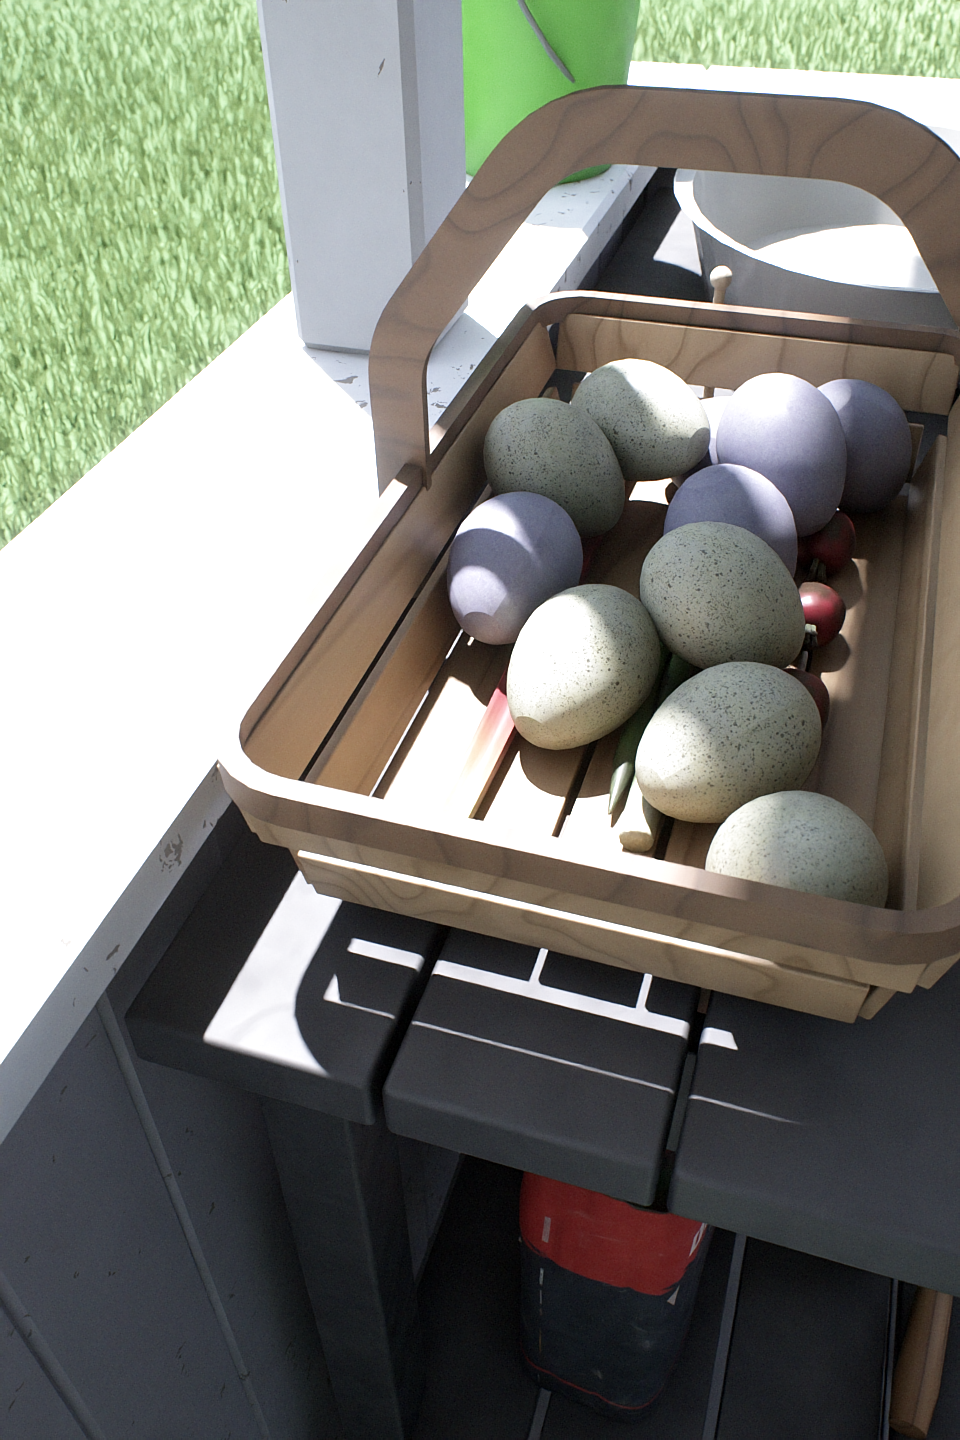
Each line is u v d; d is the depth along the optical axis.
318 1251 0.616
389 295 0.655
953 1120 0.397
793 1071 0.412
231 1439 0.693
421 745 0.508
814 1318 0.849
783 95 0.395
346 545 0.480
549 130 0.421
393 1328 0.678
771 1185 0.381
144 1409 0.566
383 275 0.649
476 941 0.457
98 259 3.050
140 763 0.432
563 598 0.488
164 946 0.495
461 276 0.465
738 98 0.396
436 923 0.464
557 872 0.355
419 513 0.527
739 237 0.961
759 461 0.553
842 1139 0.393
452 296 0.472
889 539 0.621
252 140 3.764
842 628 0.565
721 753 0.432
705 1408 0.807
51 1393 0.475
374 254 0.643
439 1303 0.862
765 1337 0.840
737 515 0.520
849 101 0.388
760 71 1.158
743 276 0.777
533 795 0.485
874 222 0.996
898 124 0.386
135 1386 0.551
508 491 0.569
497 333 0.709
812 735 0.446
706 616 0.477
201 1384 0.630
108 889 0.390
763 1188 0.380
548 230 0.839
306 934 0.461
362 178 0.618
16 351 2.579
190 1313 0.597
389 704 0.496
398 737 0.502
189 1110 0.550
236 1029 0.429
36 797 0.420
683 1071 0.459
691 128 0.406
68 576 0.524
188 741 0.441
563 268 0.795
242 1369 0.692
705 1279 0.871
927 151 0.389
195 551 0.537
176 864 0.426
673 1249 0.642
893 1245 0.372
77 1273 0.477
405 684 0.509
